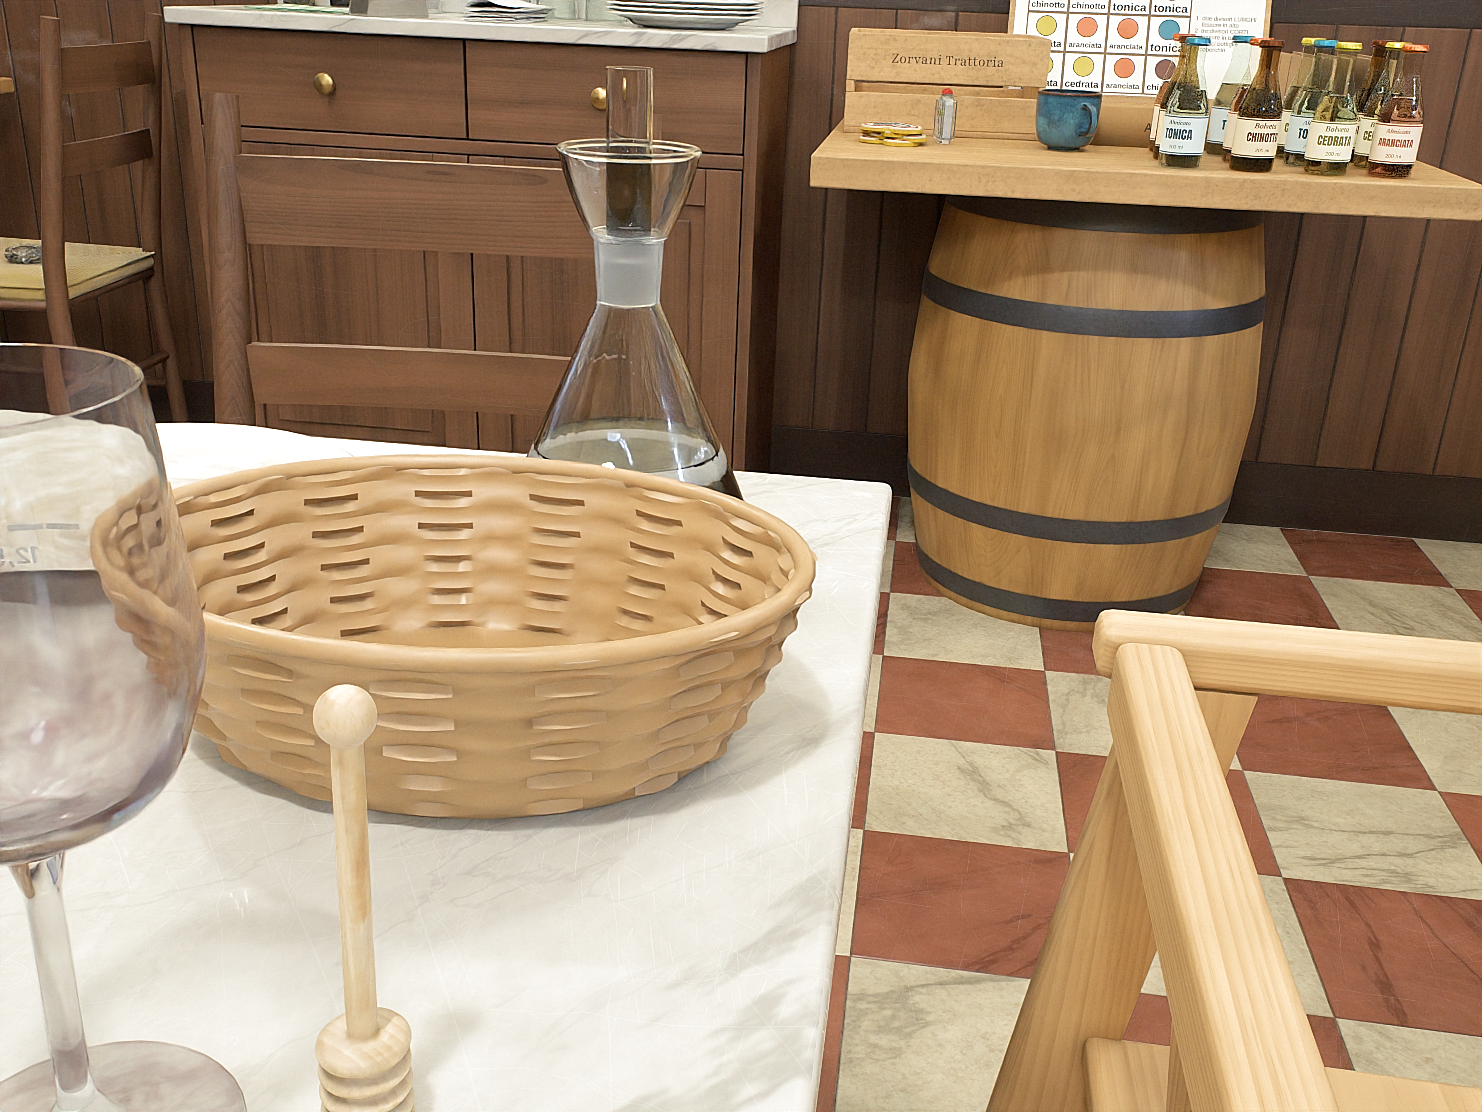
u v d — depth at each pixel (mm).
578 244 1156
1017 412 2198
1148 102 2271
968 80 2223
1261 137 1914
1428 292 2642
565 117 2327
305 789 434
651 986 367
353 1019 304
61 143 2302
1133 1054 610
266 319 2542
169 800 440
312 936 381
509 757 412
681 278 2400
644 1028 352
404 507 543
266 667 403
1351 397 2732
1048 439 2191
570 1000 361
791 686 525
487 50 2306
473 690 394
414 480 542
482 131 2355
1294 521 2835
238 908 391
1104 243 2098
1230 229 2133
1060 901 611
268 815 434
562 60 2295
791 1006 362
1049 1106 643
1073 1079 633
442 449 769
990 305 2190
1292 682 525
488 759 412
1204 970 352
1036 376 2171
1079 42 2478
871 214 2734
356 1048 305
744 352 2428
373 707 280
